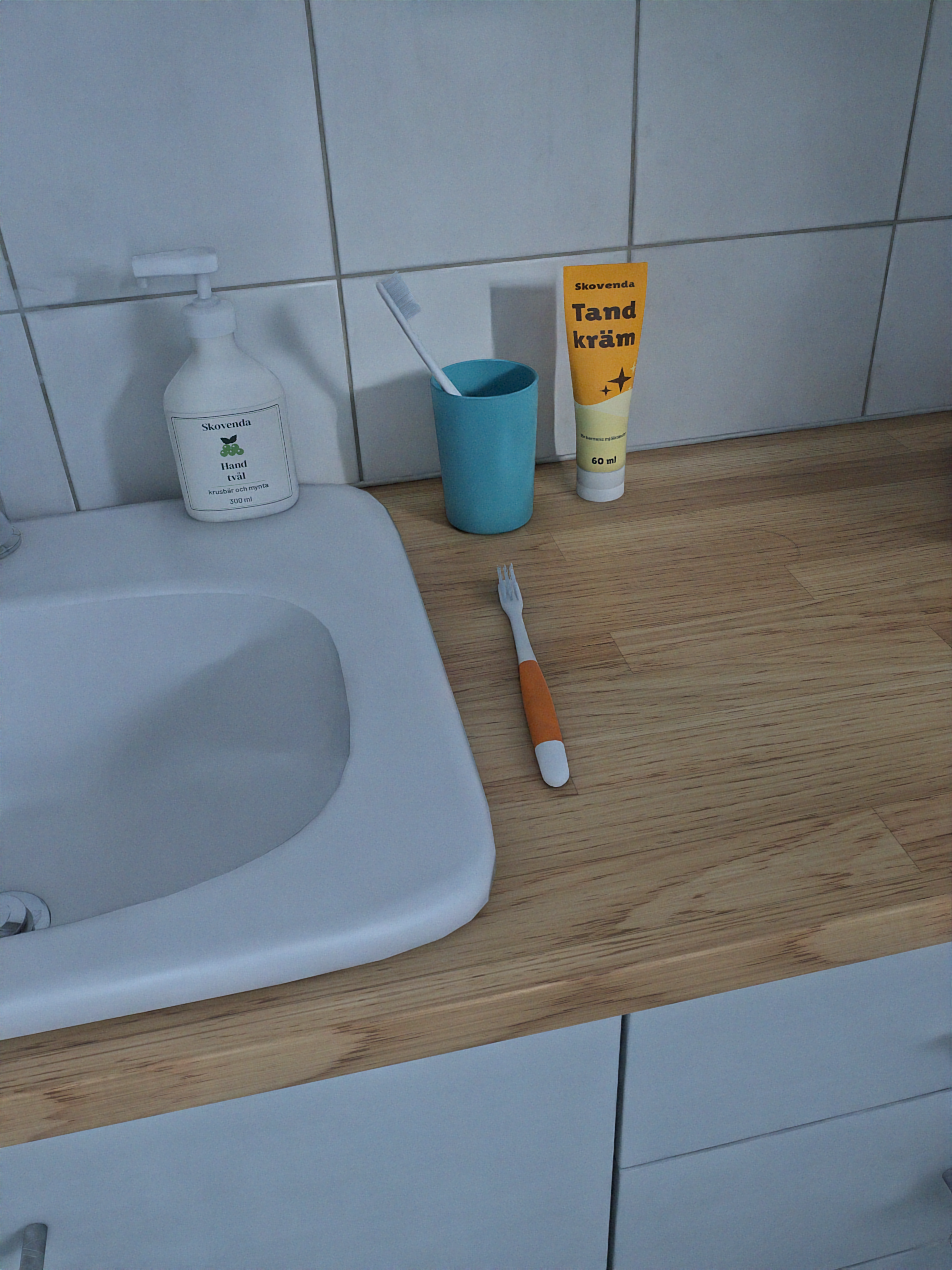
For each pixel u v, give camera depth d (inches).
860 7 26.26
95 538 26.71
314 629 23.71
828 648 22.89
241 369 25.30
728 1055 19.13
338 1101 17.35
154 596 24.56
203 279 24.37
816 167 28.28
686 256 28.89
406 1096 17.68
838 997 18.86
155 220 25.51
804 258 29.66
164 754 26.46
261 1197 18.43
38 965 15.57
